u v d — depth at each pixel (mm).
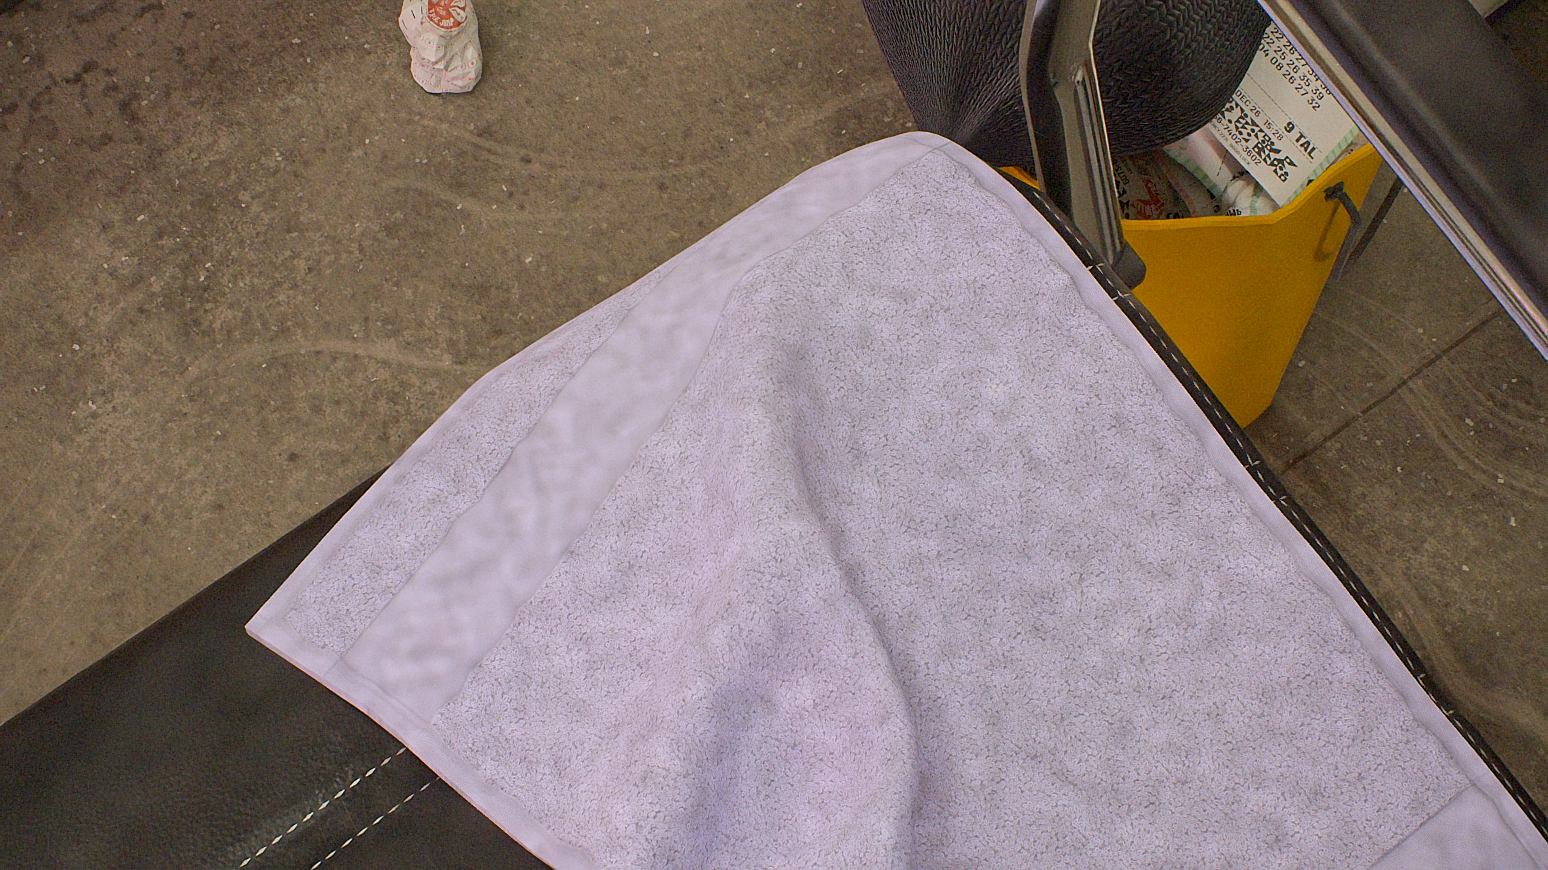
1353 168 1372
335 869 995
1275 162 1379
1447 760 1004
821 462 1047
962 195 1108
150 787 1012
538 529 1047
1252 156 1378
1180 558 1038
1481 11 1682
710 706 990
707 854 990
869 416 1063
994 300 1082
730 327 1075
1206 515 1045
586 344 1097
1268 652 1020
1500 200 891
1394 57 908
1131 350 1070
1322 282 1487
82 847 1002
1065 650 1024
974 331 1077
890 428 1060
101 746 1026
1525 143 897
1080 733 1009
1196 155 1401
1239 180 1399
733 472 1028
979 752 1008
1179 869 992
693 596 1027
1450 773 1002
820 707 999
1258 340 1491
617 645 1025
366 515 1063
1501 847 991
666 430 1064
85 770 1021
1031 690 1018
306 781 1009
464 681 1018
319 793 1008
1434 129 901
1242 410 1575
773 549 999
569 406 1075
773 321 1063
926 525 1041
